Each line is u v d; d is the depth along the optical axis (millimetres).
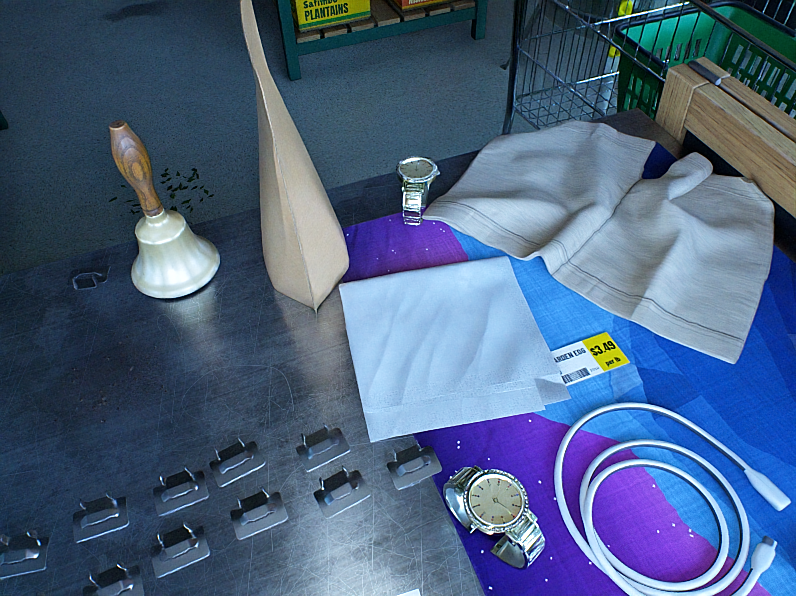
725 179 663
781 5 2651
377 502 449
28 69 2618
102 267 609
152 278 575
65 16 2930
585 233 603
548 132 727
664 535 428
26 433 494
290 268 529
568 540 427
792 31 1180
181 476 465
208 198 2042
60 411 506
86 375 528
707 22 1285
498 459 467
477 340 534
